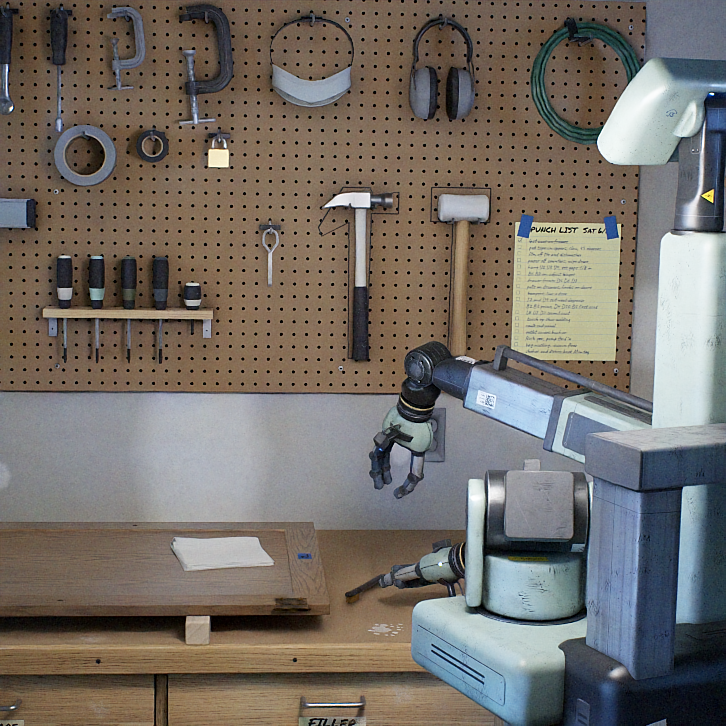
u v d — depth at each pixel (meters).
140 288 3.140
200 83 3.043
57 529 2.997
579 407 2.300
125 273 3.079
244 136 3.114
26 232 3.106
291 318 3.173
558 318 3.216
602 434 1.849
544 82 3.147
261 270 3.154
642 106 1.918
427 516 3.280
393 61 3.117
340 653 2.526
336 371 3.196
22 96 3.068
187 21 3.073
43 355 3.143
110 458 3.209
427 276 3.183
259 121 3.112
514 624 1.994
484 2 3.115
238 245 3.143
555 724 1.902
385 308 3.185
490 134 3.153
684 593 1.982
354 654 2.528
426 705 2.584
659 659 1.820
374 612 2.707
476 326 3.206
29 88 3.067
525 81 3.143
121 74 3.078
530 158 3.166
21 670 2.488
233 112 3.105
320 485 3.252
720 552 1.979
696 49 3.187
